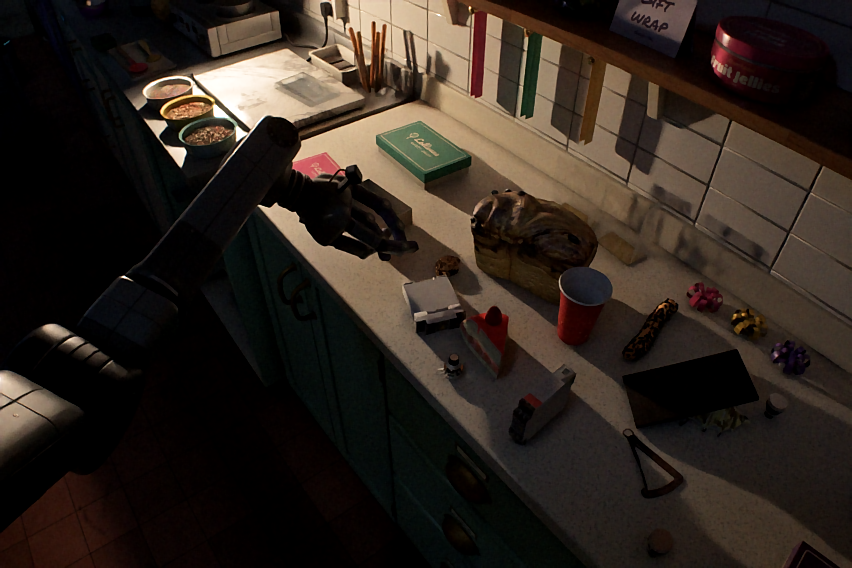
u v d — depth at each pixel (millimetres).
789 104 646
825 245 802
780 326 912
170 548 1487
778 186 830
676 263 1032
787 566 589
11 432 335
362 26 1592
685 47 766
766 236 881
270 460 1705
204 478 1652
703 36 817
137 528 1524
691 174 954
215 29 1654
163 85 1529
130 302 531
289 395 1884
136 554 1468
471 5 939
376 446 1261
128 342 508
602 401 813
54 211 2635
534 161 1253
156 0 1901
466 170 1235
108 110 1847
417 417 959
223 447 1733
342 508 1596
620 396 818
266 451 1728
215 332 2083
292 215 1131
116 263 2358
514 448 758
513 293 975
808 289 854
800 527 658
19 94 3035
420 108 1463
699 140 913
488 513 889
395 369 946
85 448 425
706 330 911
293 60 1632
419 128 1301
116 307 521
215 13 1746
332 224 840
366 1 1522
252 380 1926
